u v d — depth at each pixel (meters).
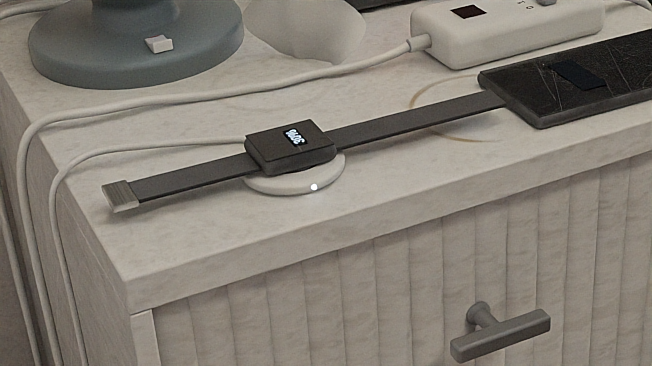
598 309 0.778
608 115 0.711
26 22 0.889
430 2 0.875
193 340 0.649
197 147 0.707
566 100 0.711
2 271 1.031
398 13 0.861
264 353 0.672
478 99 0.709
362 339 0.699
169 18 0.821
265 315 0.661
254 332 0.662
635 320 0.798
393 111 0.732
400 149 0.691
